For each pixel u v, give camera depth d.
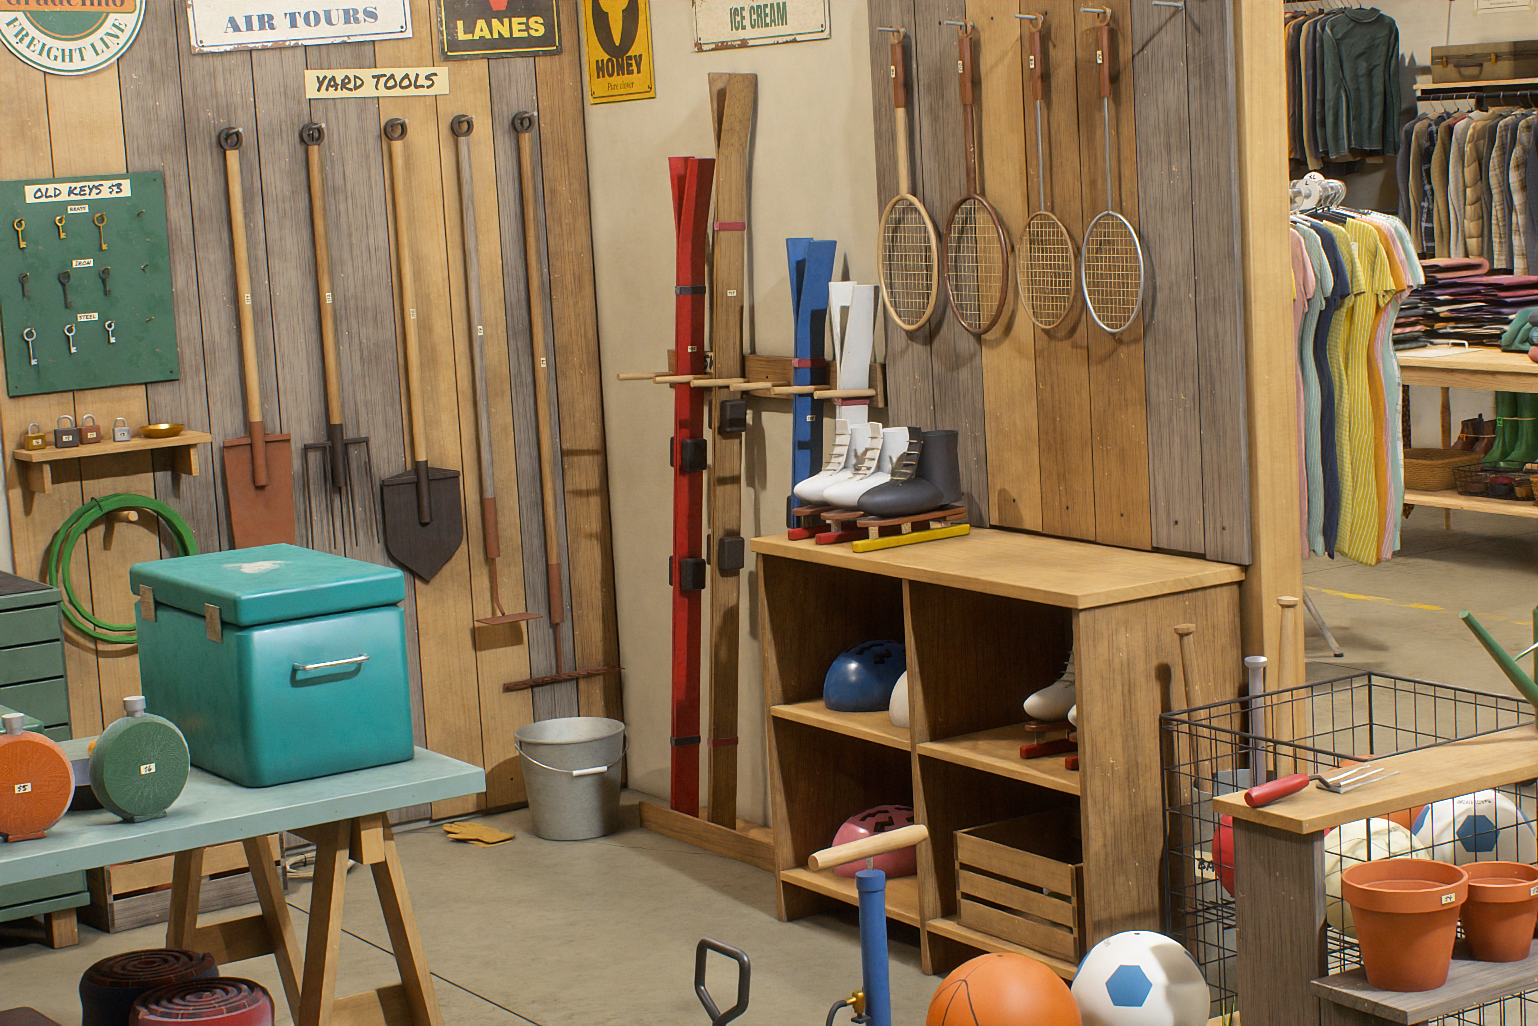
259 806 4.671
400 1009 4.960
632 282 7.622
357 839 4.784
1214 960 5.278
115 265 7.037
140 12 7.026
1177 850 5.711
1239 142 5.600
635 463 7.726
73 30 6.939
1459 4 13.585
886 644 6.454
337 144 7.342
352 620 4.860
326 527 7.413
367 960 6.458
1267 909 4.342
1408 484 11.160
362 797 4.732
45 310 6.951
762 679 7.319
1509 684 8.665
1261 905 4.352
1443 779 4.401
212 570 5.016
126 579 7.133
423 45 7.449
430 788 4.798
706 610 7.509
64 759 4.545
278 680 4.796
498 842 7.437
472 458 7.625
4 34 6.849
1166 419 5.854
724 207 7.054
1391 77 13.735
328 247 7.352
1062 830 6.161
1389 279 8.667
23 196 6.899
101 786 4.565
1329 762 7.807
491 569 7.683
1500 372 10.411
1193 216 5.712
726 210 7.058
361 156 7.380
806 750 6.565
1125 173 5.867
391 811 7.582
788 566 6.496
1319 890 4.252
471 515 7.637
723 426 7.119
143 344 7.092
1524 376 10.318
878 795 6.686
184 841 4.569
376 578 4.880
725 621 7.227
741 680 7.405
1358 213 9.089
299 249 7.309
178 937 5.310
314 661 4.829
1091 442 6.066
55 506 7.018
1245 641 5.762
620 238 7.647
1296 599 5.543
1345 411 8.681
